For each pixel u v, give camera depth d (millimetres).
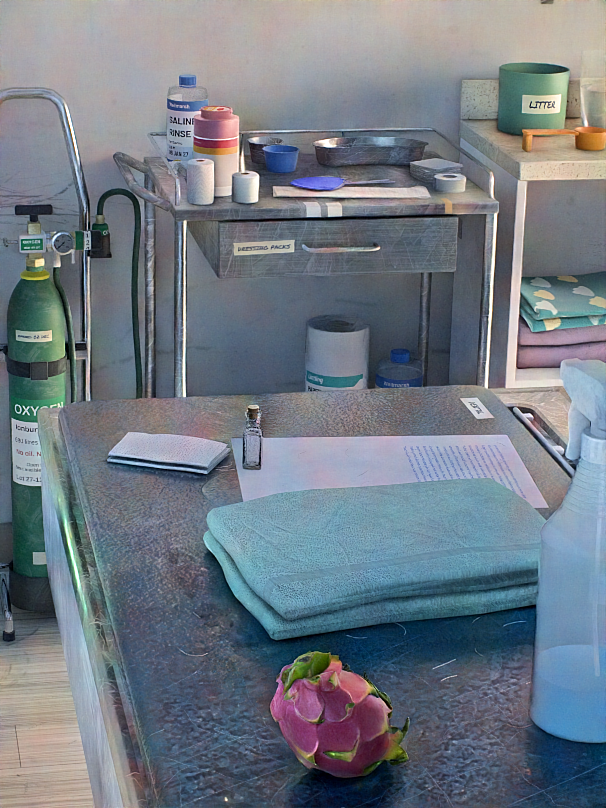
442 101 4021
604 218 4149
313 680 1413
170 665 1634
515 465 2088
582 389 1485
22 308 3697
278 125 3970
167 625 1705
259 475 2044
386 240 3571
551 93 3853
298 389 4158
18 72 3837
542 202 4111
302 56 3936
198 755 1495
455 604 1725
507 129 3895
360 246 3565
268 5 3890
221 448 2088
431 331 4175
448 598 1724
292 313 4102
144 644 1670
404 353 4020
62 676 3696
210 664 1638
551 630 1512
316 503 1845
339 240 3554
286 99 3957
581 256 4166
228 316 4077
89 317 3844
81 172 3760
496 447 2138
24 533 3838
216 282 4049
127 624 1706
